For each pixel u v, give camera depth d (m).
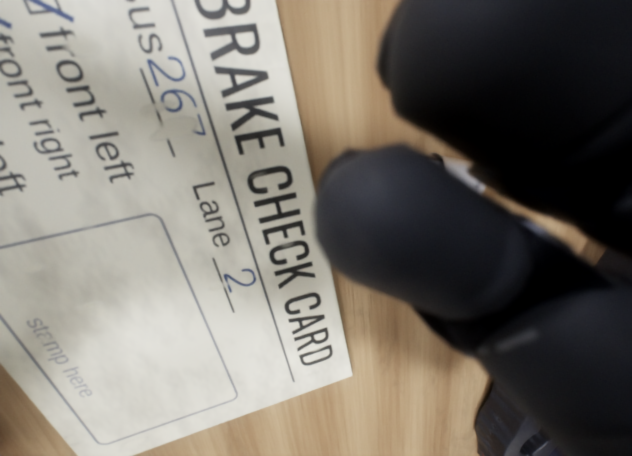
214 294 0.071
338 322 0.084
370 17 0.062
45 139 0.053
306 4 0.058
